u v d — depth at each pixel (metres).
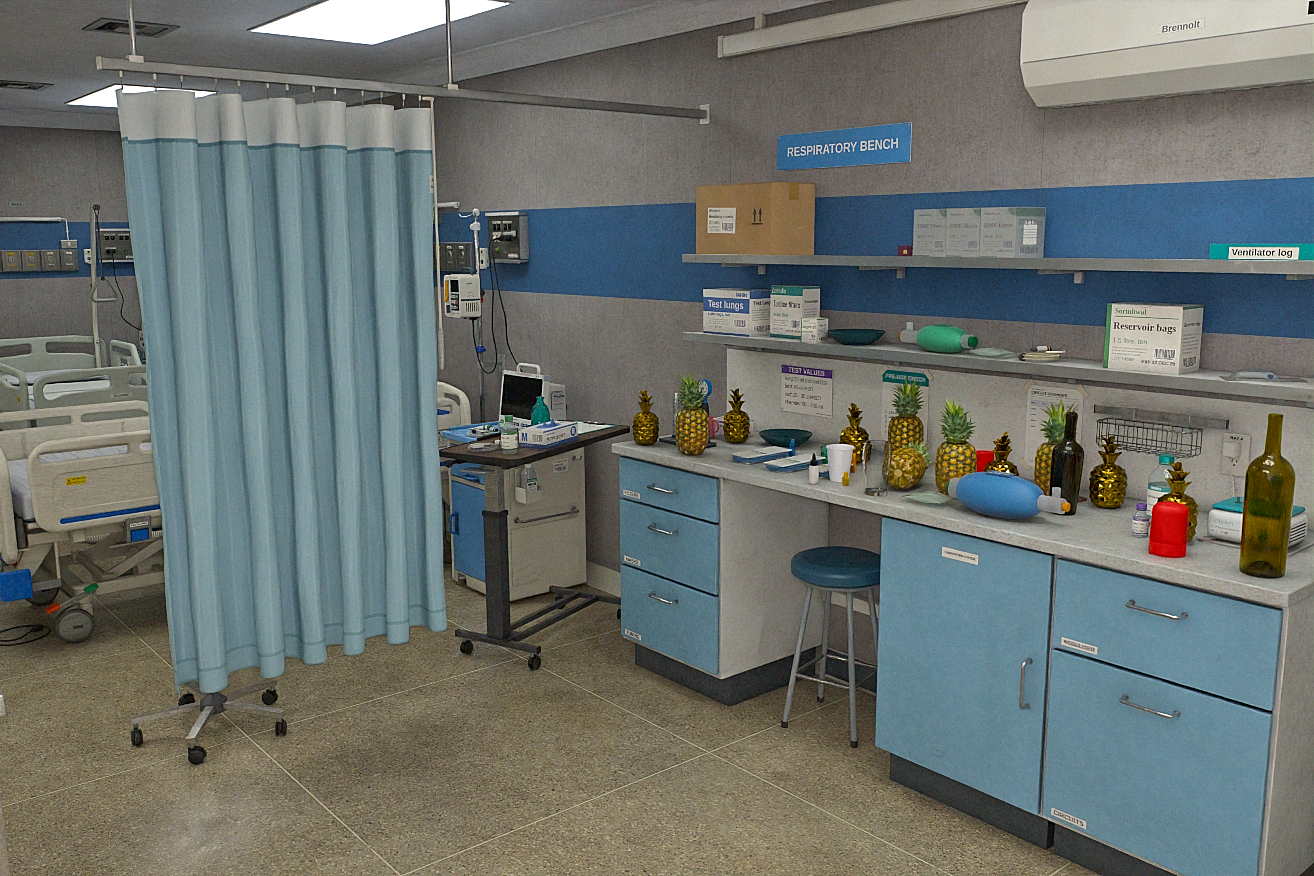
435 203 3.805
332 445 3.719
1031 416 3.540
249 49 5.554
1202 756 2.645
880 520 4.070
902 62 3.767
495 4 4.487
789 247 4.051
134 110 3.234
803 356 4.259
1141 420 3.266
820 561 3.740
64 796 3.426
